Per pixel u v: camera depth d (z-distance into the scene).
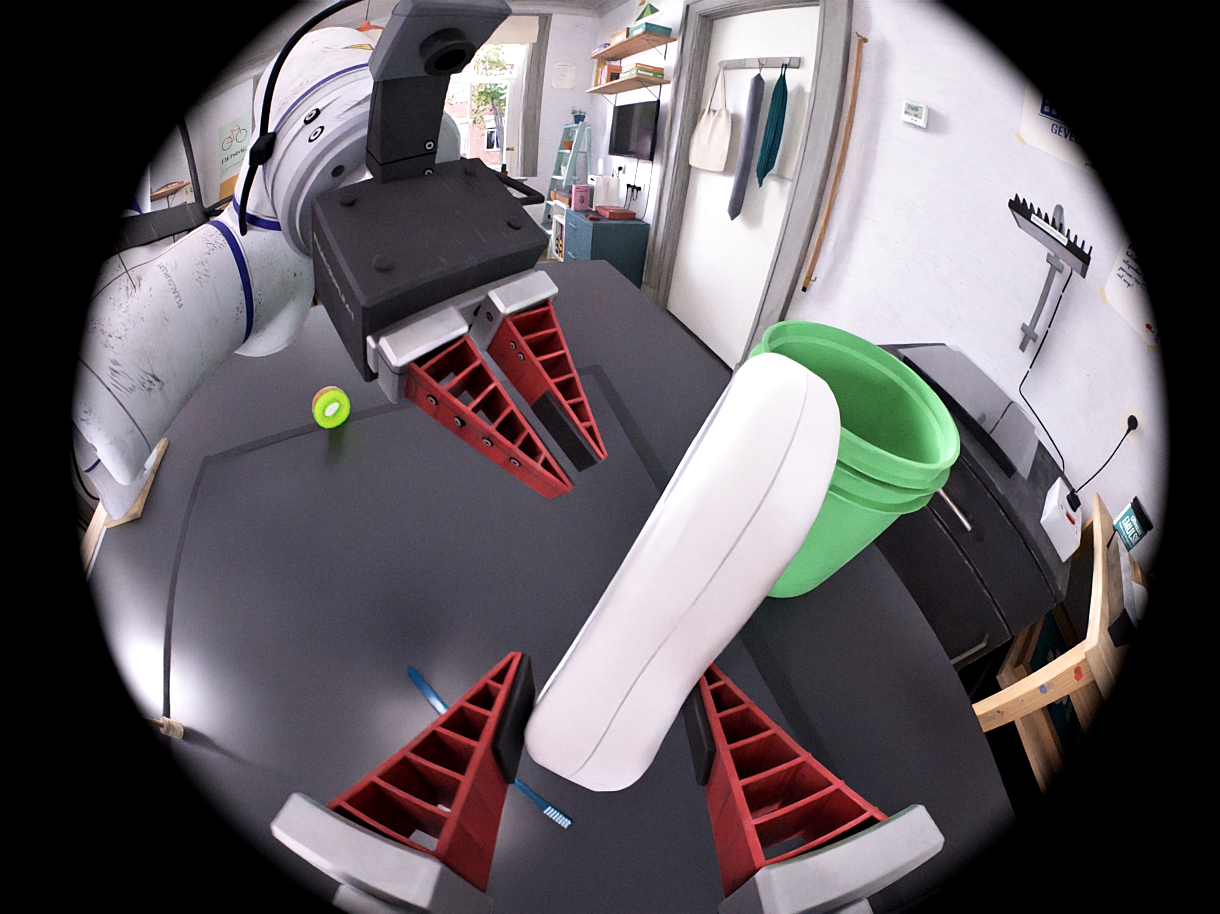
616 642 0.070
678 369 0.570
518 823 0.160
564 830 0.161
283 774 0.116
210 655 0.156
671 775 0.200
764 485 0.063
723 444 0.067
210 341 0.107
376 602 0.267
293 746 0.143
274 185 0.078
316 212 0.076
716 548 0.065
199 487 0.287
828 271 1.163
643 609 0.069
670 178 1.852
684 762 0.208
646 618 0.069
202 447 0.335
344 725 0.181
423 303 0.105
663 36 1.226
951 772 0.148
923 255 0.784
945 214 0.646
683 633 0.068
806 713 0.234
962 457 0.447
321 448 0.380
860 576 0.333
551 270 0.847
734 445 0.066
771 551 0.063
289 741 0.145
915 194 0.712
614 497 0.384
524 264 0.132
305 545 0.287
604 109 2.311
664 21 1.227
